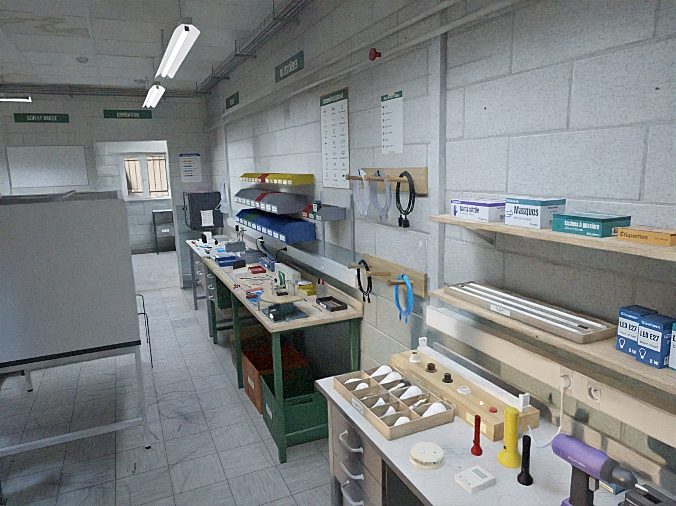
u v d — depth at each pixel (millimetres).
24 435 3379
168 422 3493
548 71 1560
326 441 3195
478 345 1933
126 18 3544
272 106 4246
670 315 1286
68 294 2817
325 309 3059
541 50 1576
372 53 2357
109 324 2935
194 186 7209
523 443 1355
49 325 2801
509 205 1547
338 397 1908
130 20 3595
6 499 2714
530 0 1596
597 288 1477
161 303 6567
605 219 1248
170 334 5336
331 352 3557
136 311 2988
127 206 10169
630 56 1312
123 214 2872
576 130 1492
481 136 1876
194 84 6468
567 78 1499
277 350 2841
